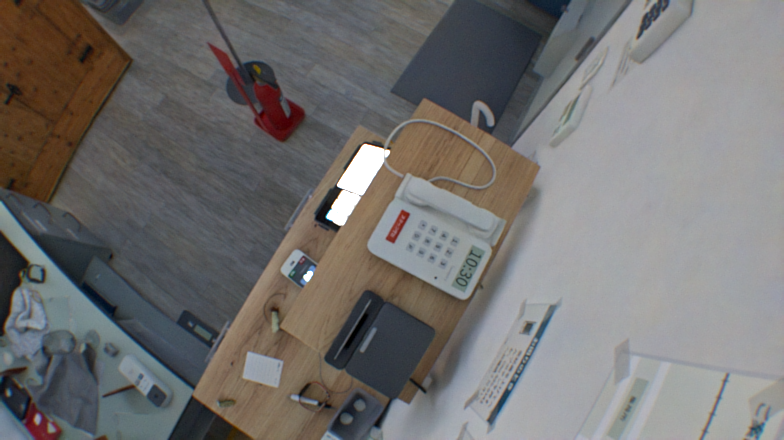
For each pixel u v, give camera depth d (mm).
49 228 1464
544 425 292
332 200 1006
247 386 994
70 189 2042
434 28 2231
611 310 298
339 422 978
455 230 693
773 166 169
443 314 712
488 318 644
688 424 152
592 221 439
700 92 300
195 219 2017
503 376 437
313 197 1088
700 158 263
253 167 2070
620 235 351
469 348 646
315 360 1010
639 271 286
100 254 1833
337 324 707
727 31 274
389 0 2279
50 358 1056
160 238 1996
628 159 417
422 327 581
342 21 2244
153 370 1091
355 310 586
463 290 665
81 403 1051
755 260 161
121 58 2083
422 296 717
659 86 410
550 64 1632
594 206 456
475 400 472
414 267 686
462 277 671
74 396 1054
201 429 1643
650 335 230
